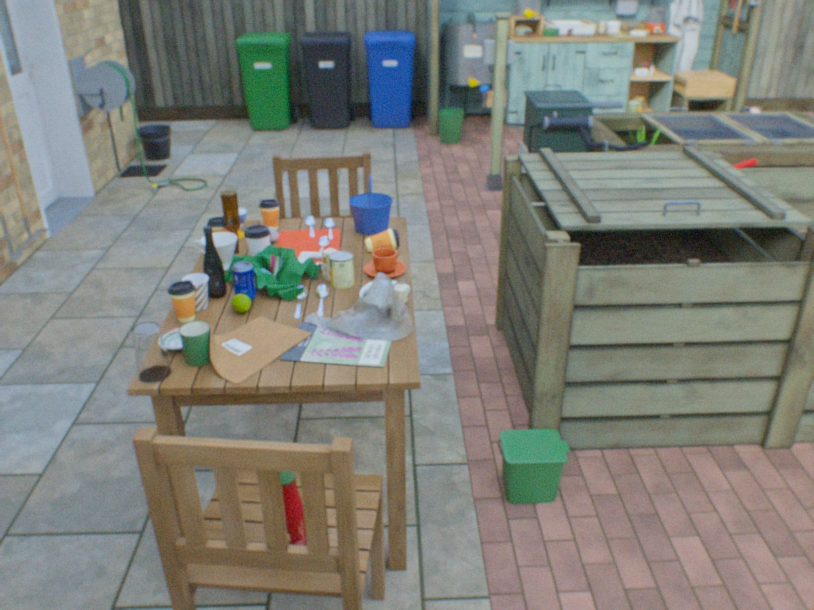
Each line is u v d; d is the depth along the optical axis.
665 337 2.522
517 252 3.085
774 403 2.655
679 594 2.144
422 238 4.628
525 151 4.976
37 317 3.730
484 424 2.897
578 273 2.396
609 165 3.023
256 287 2.362
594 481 2.591
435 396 3.071
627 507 2.473
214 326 2.133
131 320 3.693
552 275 2.364
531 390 2.721
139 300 3.891
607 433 2.710
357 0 7.071
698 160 3.026
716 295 2.451
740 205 2.582
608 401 2.642
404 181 5.667
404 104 7.013
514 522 2.417
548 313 2.430
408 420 2.925
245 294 2.239
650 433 2.717
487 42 5.046
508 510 2.467
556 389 2.575
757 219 2.458
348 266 2.318
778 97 7.635
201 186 5.613
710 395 2.645
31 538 2.366
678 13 7.033
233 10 7.078
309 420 2.931
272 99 6.945
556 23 7.123
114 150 5.858
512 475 2.422
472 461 2.696
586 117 4.566
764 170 3.250
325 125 7.098
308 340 2.046
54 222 4.937
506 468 2.438
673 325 2.501
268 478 1.456
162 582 2.203
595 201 2.629
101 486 2.588
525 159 3.109
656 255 3.134
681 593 2.148
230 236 2.507
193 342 1.900
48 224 4.904
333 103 6.985
